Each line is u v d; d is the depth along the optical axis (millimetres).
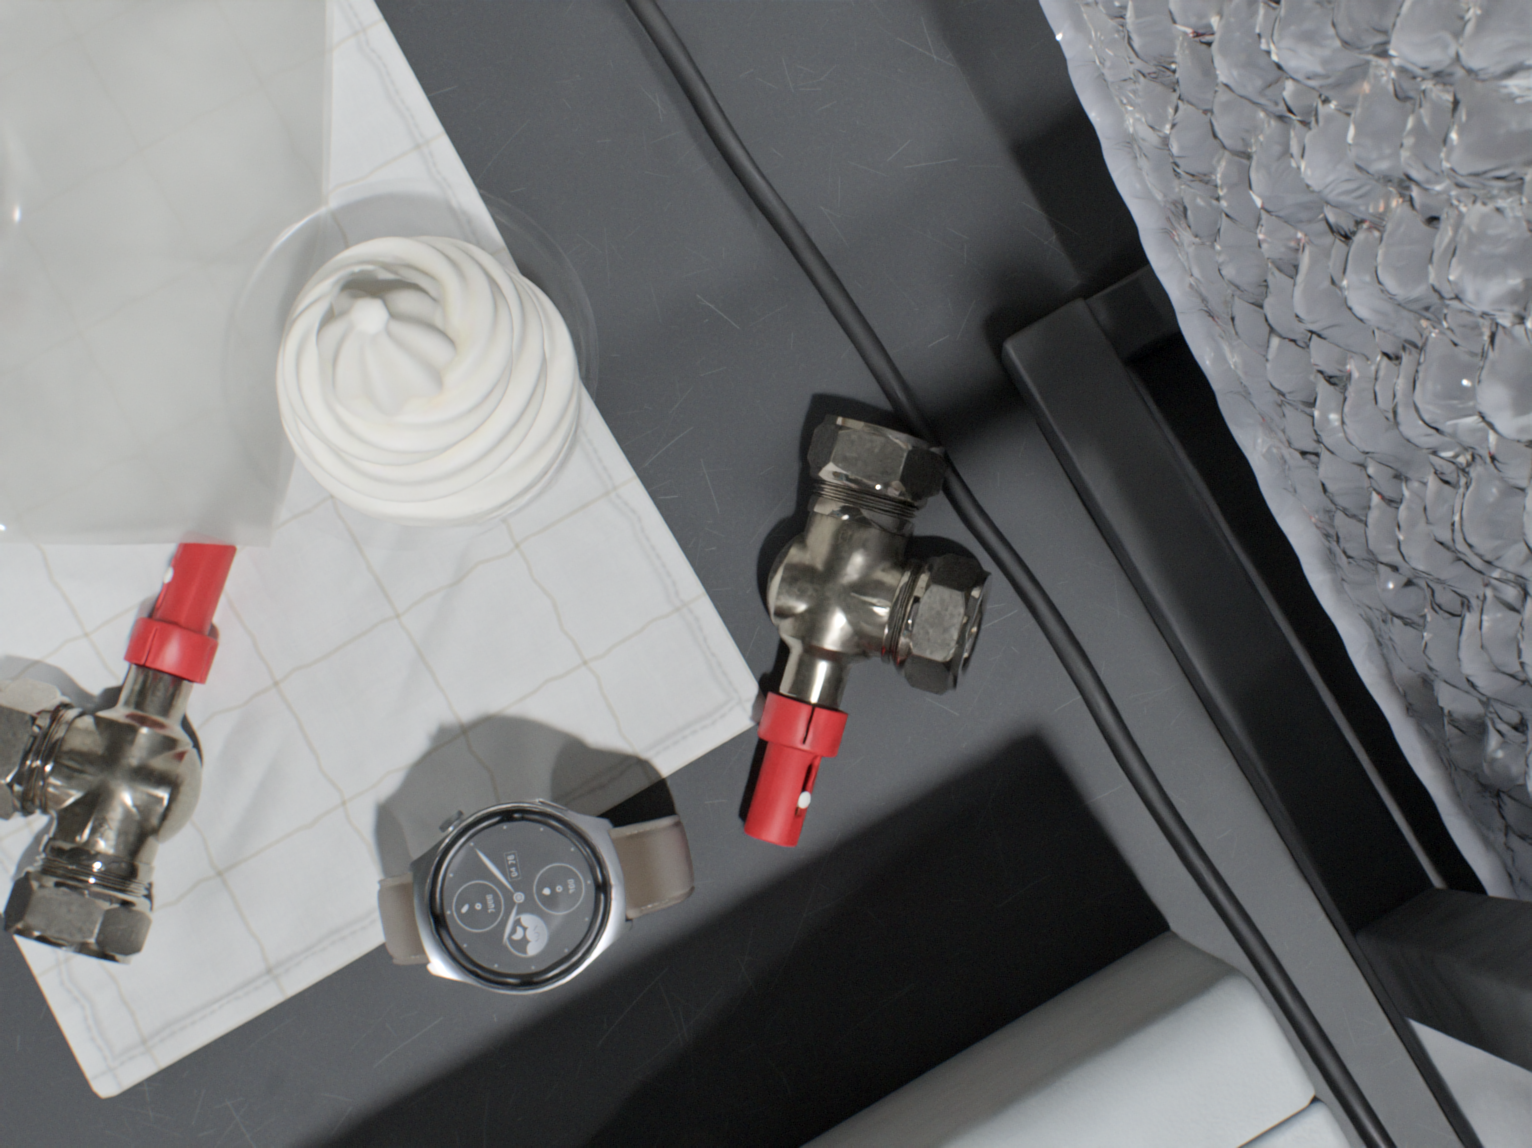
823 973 676
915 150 703
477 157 703
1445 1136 671
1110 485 663
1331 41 406
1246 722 656
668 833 631
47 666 685
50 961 675
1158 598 660
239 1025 674
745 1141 671
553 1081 672
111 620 686
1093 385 667
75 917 643
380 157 702
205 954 676
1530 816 573
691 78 698
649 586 687
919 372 695
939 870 679
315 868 678
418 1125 671
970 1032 674
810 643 661
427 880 612
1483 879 618
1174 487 663
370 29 706
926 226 700
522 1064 673
